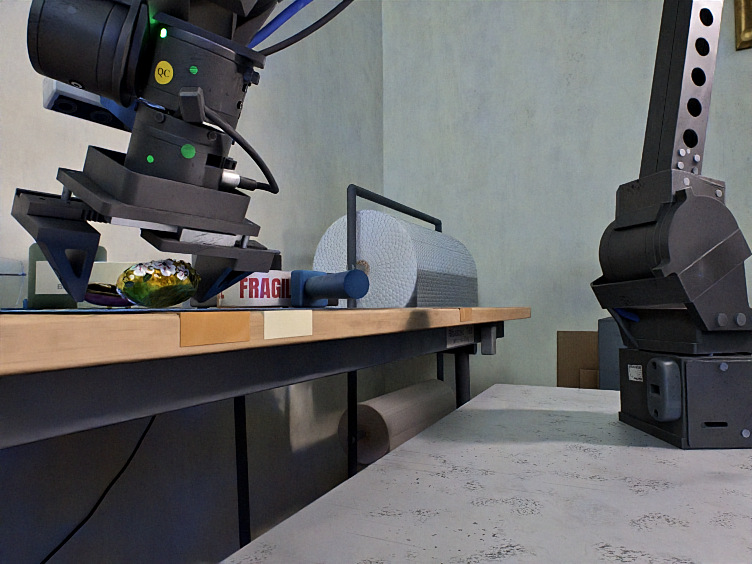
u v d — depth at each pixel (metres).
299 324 0.324
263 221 1.379
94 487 0.941
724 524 0.242
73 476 0.907
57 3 0.263
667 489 0.289
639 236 0.396
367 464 1.297
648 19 1.598
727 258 0.383
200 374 0.303
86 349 0.201
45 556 0.862
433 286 1.342
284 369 0.373
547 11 1.747
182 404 0.291
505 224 1.786
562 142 1.706
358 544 0.224
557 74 1.723
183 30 0.278
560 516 0.253
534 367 1.721
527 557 0.212
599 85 1.659
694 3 0.421
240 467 1.116
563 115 1.708
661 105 0.429
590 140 1.665
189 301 1.148
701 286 0.373
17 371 0.180
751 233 1.452
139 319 0.223
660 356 0.398
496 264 1.796
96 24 0.269
